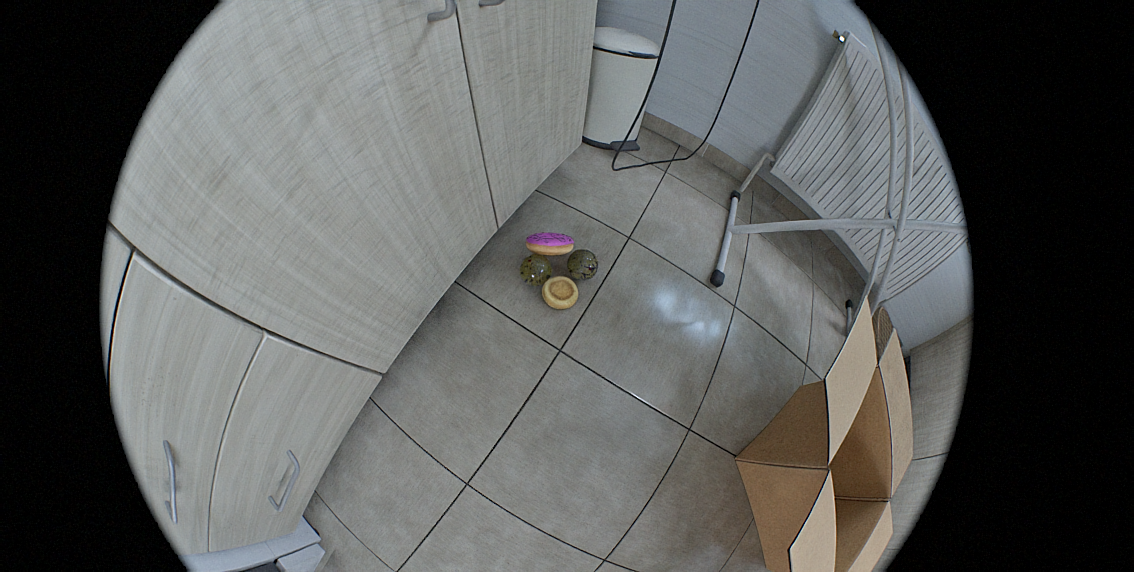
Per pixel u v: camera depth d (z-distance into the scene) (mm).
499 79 282
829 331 541
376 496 429
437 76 209
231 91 51
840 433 199
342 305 278
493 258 633
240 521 138
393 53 150
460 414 506
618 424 494
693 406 499
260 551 157
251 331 164
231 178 93
